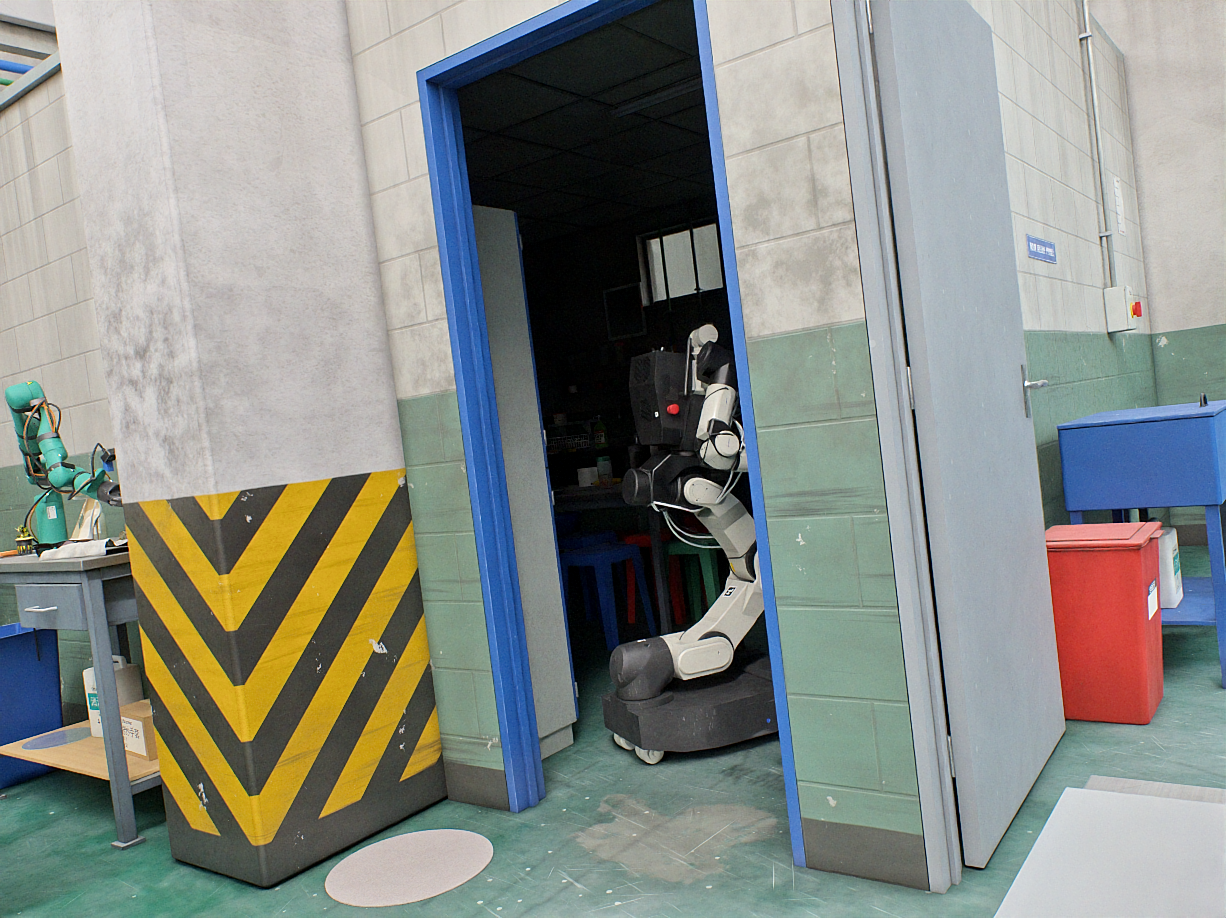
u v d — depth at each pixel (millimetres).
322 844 2572
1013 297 2755
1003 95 3328
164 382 2475
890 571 2033
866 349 2016
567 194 6564
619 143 5524
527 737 2794
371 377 2817
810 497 2124
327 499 2665
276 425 2556
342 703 2655
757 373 2170
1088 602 2881
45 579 2993
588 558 4694
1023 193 3444
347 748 2657
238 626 2428
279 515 2543
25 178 4124
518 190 6301
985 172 2603
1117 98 5178
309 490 2622
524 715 2791
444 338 2741
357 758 2680
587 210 7113
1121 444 3164
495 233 3190
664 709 2999
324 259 2717
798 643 2178
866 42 2012
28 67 5191
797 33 2035
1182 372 5415
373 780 2717
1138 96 5407
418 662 2876
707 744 2980
